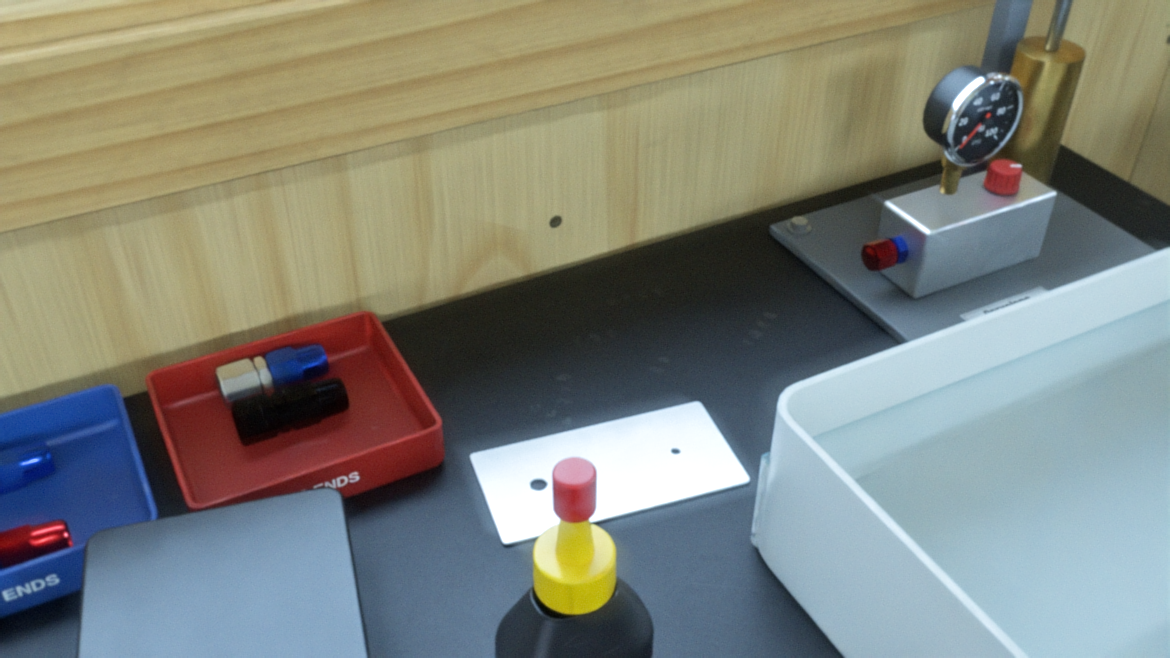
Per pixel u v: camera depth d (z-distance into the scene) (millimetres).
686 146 793
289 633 494
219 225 660
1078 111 979
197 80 588
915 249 727
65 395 633
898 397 577
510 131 718
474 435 652
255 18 585
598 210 788
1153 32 967
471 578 570
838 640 529
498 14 648
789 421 514
